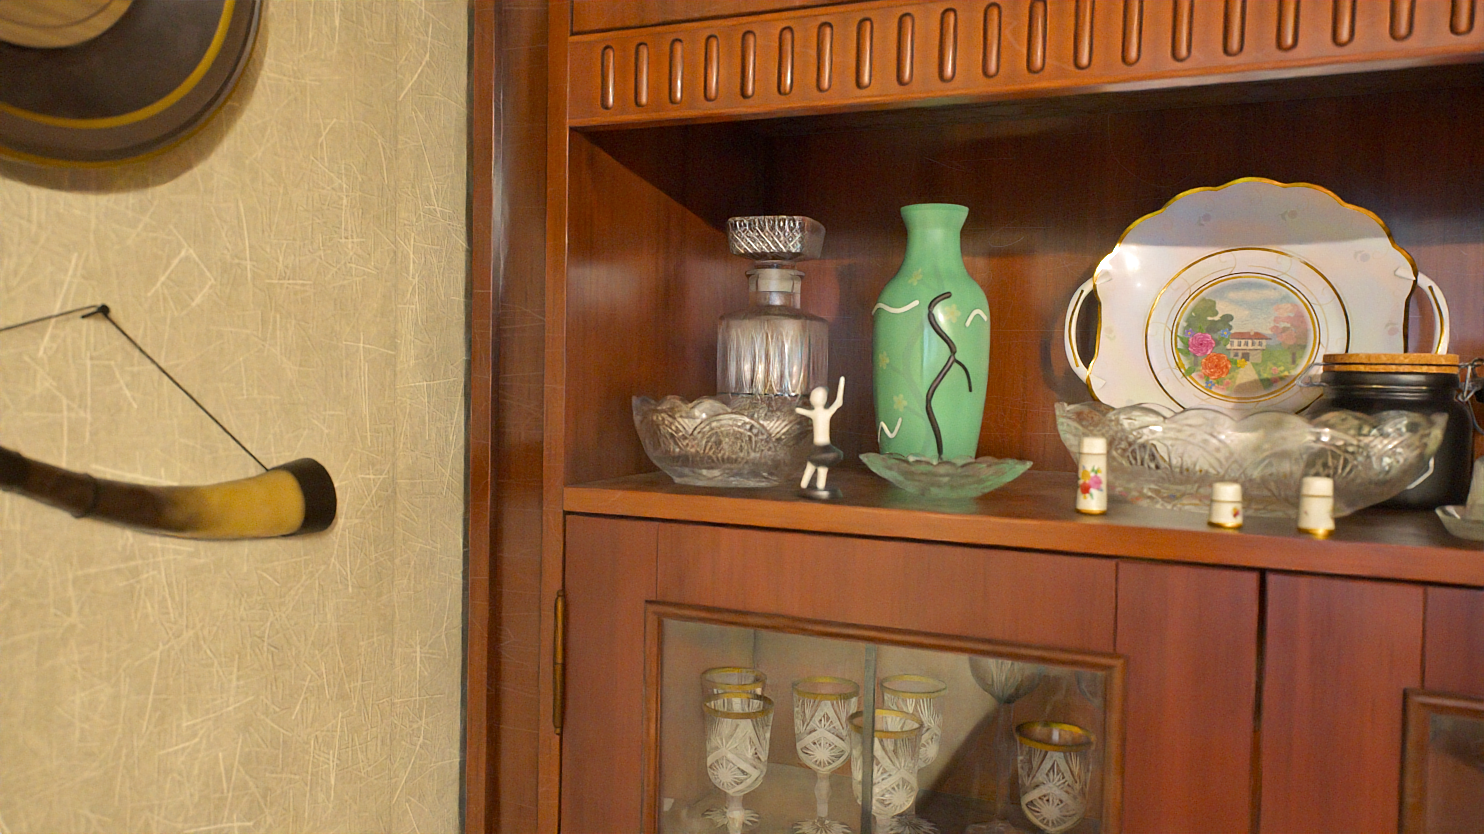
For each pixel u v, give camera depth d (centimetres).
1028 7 66.5
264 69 73.0
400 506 86.2
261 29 72.7
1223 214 94.0
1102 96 92.7
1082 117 99.5
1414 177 89.7
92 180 62.5
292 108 75.2
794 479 88.5
